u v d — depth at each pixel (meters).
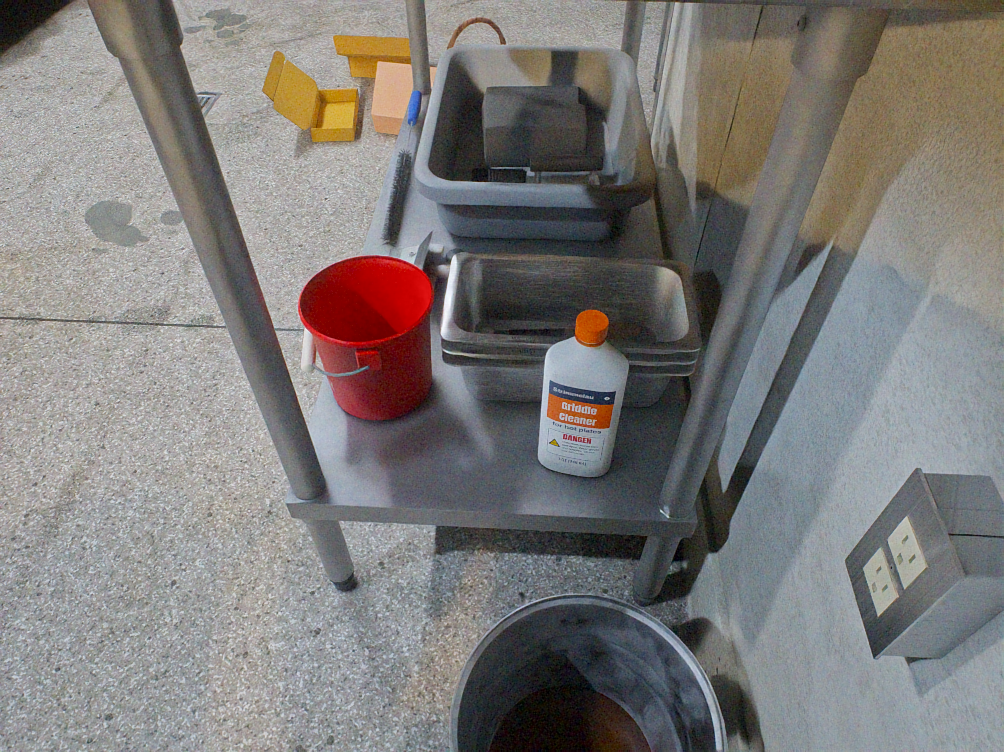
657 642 0.790
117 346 1.420
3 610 1.047
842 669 0.584
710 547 0.977
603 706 0.920
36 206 1.746
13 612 1.045
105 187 1.805
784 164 0.499
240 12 2.583
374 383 0.884
